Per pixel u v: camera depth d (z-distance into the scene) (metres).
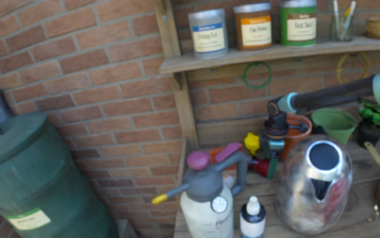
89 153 0.988
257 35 0.507
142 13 0.643
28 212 0.619
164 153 0.951
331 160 0.363
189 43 0.653
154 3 0.569
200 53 0.555
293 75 0.712
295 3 0.462
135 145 0.937
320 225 0.408
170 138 0.900
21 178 0.581
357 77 0.687
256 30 0.501
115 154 0.977
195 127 0.796
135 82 0.773
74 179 0.783
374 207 0.415
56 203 0.686
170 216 1.221
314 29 0.493
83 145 0.961
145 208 1.190
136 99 0.811
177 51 0.641
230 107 0.801
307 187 0.382
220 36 0.525
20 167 0.575
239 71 0.683
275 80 0.728
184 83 0.696
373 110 0.623
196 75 0.702
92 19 0.657
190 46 0.658
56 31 0.682
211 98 0.784
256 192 0.606
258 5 0.470
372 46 0.463
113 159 0.996
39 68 0.765
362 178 0.547
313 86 0.725
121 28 0.671
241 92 0.762
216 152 0.676
